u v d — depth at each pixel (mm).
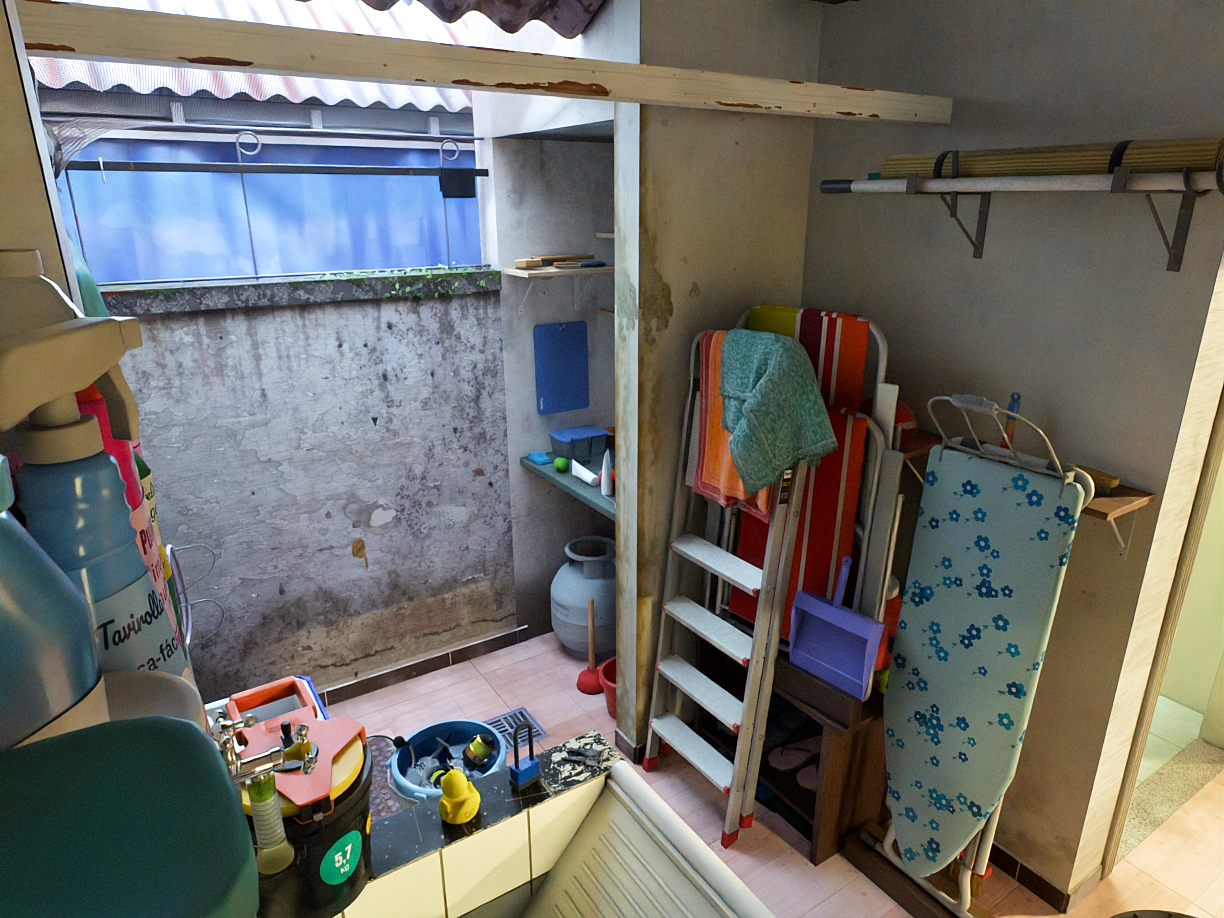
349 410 2720
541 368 3074
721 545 2481
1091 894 2172
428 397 2868
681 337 2282
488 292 2886
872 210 2222
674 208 2147
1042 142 1800
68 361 384
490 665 3241
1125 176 1406
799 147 2333
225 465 2545
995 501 1752
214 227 2916
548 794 1314
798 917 2103
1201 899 2157
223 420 2504
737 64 2133
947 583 1876
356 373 2698
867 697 2105
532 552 3316
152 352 2346
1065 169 1532
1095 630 1901
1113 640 1869
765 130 2246
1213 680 2877
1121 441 1773
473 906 1275
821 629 2120
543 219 2930
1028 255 1874
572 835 1358
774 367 1946
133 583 423
